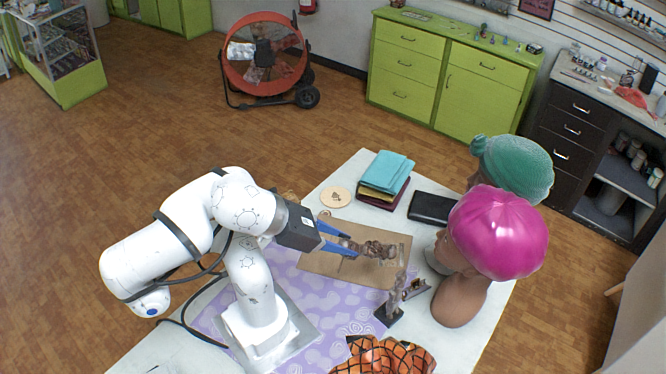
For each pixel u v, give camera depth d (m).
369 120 3.006
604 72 2.040
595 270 1.996
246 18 2.686
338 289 0.997
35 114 3.001
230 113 3.005
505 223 0.688
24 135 2.747
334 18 3.276
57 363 1.416
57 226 2.045
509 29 2.416
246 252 0.711
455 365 0.844
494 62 2.307
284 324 0.822
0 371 1.289
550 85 1.946
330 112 3.065
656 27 1.699
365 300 0.975
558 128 2.034
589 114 1.858
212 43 4.067
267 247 1.086
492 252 0.681
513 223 0.686
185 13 3.918
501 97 2.415
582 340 1.660
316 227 0.682
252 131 2.835
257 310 0.748
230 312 0.833
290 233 0.619
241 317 0.825
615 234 2.149
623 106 1.713
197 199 0.604
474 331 0.912
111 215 2.153
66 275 1.797
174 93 3.231
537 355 1.620
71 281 1.775
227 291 0.971
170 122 2.895
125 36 4.357
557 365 1.570
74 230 2.037
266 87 3.115
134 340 1.590
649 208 2.019
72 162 2.499
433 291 1.002
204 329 0.884
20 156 2.530
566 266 2.023
